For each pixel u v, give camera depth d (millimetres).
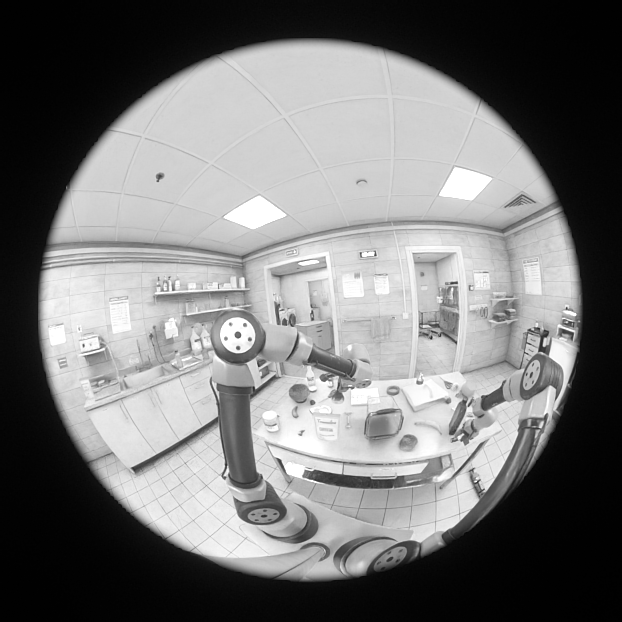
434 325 4730
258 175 875
